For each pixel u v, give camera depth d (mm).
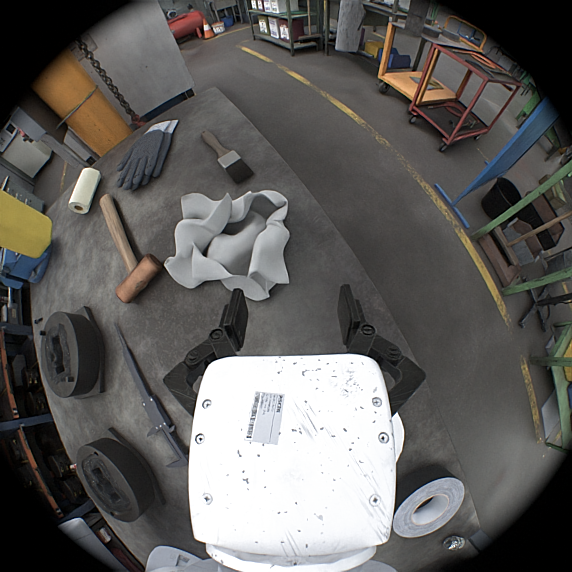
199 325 344
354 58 1771
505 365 996
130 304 365
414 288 1175
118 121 517
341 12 986
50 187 1878
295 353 322
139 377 325
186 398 113
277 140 1488
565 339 758
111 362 346
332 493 61
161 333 348
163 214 398
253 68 1833
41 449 913
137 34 374
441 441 265
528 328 1014
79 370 281
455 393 1018
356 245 1259
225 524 53
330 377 103
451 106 1259
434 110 1271
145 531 257
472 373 1027
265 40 2086
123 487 227
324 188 1357
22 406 1043
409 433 277
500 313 1073
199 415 92
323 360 113
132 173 397
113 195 434
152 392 328
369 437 78
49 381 279
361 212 1300
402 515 206
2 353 793
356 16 1020
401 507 211
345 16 1016
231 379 106
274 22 1606
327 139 1452
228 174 401
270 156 401
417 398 288
